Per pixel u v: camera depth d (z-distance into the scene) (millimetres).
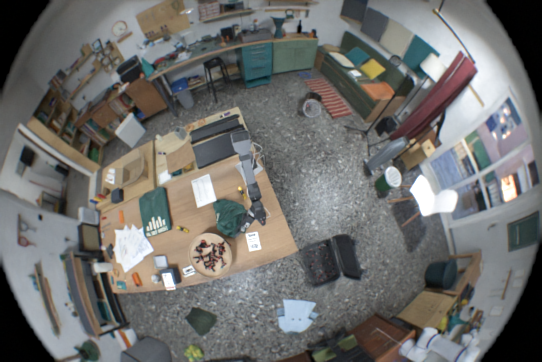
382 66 1944
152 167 1168
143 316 1215
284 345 1193
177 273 841
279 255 923
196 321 1288
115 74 1463
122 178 1025
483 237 740
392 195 1830
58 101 812
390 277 1432
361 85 2010
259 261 910
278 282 1509
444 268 1019
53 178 1528
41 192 934
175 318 1279
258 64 2065
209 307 1380
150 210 981
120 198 1014
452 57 692
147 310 1266
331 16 1903
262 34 1589
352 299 1382
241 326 1301
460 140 1145
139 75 1572
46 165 1279
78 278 726
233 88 2364
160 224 952
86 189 1875
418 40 1042
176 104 2461
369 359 499
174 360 969
